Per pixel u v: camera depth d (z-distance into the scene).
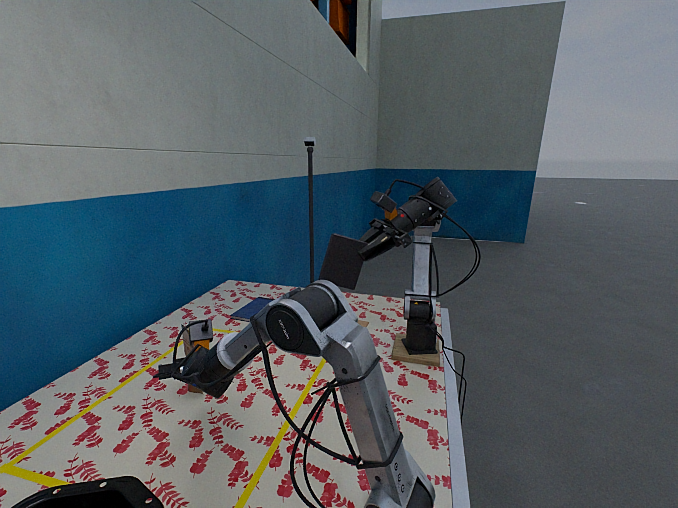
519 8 4.873
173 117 1.352
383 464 0.386
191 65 1.425
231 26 1.666
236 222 1.849
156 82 1.259
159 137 1.293
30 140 0.888
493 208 5.679
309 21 2.592
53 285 0.971
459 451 0.694
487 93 5.256
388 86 5.598
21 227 0.884
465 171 5.639
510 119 5.269
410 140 5.733
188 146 1.446
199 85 1.481
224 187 1.717
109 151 1.102
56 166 0.953
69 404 0.812
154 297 1.334
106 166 1.096
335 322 0.403
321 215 3.260
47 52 0.910
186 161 1.442
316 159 2.995
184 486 0.611
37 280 0.931
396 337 1.099
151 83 1.238
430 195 0.730
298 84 2.490
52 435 0.721
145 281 1.285
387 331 1.171
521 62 5.037
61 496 0.509
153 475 0.632
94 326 1.102
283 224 2.438
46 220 0.940
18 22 0.845
